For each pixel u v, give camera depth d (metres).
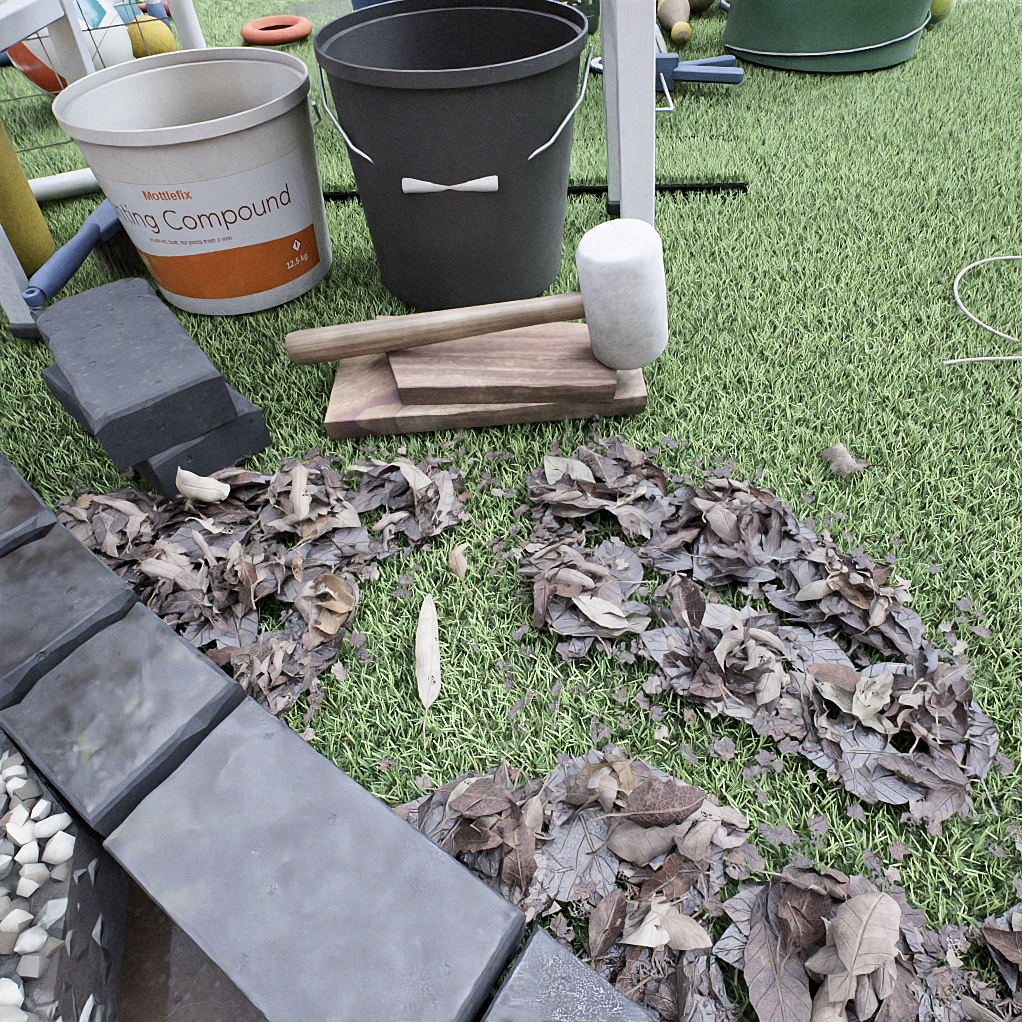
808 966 0.320
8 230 0.798
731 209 0.904
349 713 0.462
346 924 0.321
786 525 0.505
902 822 0.382
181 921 0.329
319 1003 0.301
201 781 0.369
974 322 0.728
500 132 0.606
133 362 0.543
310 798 0.361
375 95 0.589
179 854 0.345
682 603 0.484
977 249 0.809
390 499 0.562
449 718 0.446
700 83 1.220
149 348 0.555
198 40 0.928
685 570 0.529
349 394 0.629
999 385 0.655
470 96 0.577
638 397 0.613
